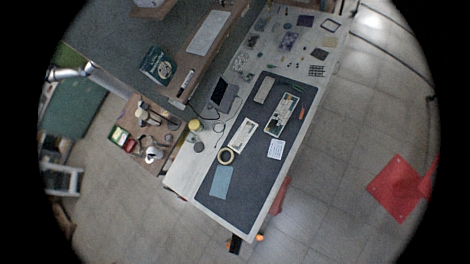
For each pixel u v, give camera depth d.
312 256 1.377
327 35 1.074
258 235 1.451
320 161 1.575
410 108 1.471
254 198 0.919
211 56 0.738
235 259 1.525
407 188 1.127
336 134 1.601
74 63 1.169
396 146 1.429
